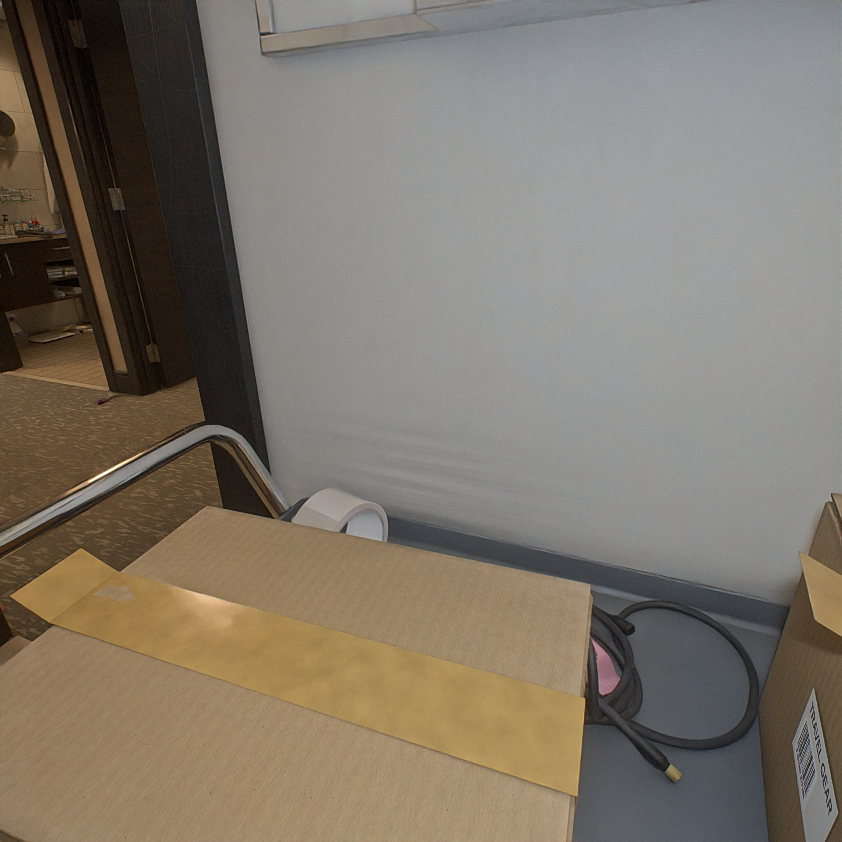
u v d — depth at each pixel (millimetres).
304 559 362
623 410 469
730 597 472
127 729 251
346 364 564
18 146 4536
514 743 240
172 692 269
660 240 408
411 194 468
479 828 210
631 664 416
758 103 355
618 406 469
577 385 476
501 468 540
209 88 502
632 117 385
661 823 331
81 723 255
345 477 626
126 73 2863
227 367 607
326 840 207
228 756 238
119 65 2822
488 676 273
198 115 499
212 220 538
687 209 393
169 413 3051
